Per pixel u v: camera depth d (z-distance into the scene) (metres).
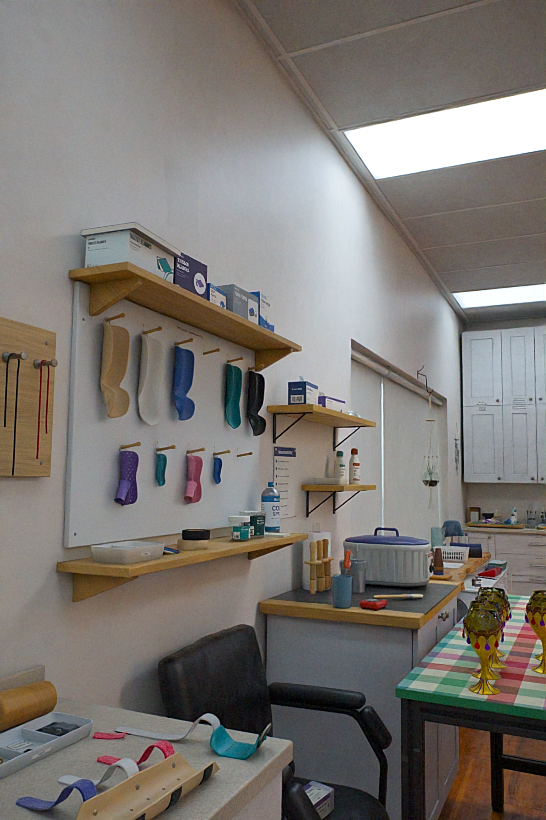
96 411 1.606
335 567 3.190
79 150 1.602
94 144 1.654
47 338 1.458
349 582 2.328
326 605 2.370
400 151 3.401
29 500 1.425
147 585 1.804
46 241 1.493
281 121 2.740
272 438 2.571
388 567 2.778
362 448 3.934
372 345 3.882
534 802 2.841
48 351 1.460
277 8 2.383
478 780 3.043
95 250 1.557
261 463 2.476
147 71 1.872
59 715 1.239
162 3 1.952
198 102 2.126
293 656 2.389
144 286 1.612
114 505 1.659
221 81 2.272
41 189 1.483
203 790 0.991
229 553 1.813
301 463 2.834
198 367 2.048
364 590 2.652
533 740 3.518
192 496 1.910
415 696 1.541
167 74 1.966
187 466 1.974
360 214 3.734
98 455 1.609
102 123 1.684
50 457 1.456
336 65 2.709
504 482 6.497
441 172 3.642
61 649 1.500
